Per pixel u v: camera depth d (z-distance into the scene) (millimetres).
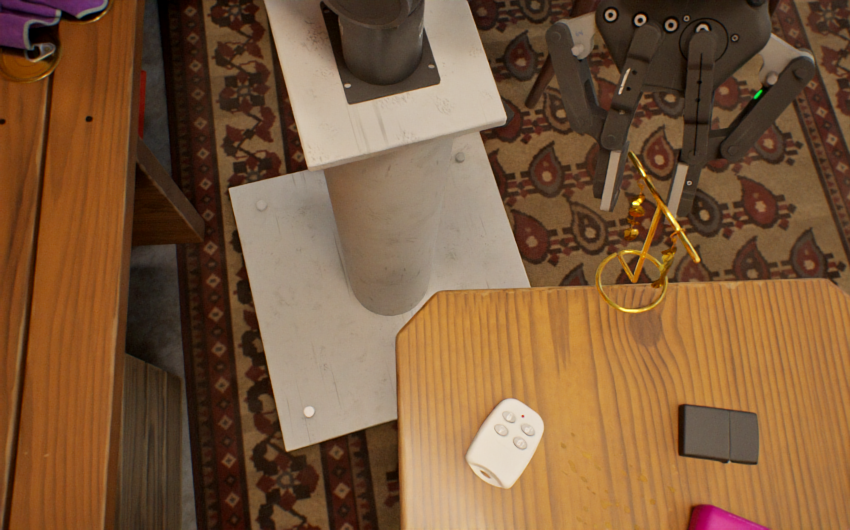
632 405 558
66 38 908
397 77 573
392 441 1194
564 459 544
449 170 1329
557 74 392
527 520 530
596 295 583
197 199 1302
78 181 854
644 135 1382
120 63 902
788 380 570
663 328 577
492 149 1359
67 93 886
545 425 551
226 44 1397
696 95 365
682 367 569
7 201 842
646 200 1343
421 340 565
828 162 1383
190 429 1185
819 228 1343
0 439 766
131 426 959
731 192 1356
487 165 1335
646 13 362
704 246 1322
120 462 915
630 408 557
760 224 1339
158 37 1400
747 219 1341
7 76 884
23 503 749
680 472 545
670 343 574
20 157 859
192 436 1182
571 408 555
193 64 1381
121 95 889
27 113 876
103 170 860
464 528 526
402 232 821
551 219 1323
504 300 578
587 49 388
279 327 1228
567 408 555
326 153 564
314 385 1203
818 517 541
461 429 547
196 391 1203
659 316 580
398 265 948
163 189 1059
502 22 1441
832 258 1327
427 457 540
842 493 547
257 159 1330
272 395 1207
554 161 1358
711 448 539
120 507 900
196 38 1397
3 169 854
